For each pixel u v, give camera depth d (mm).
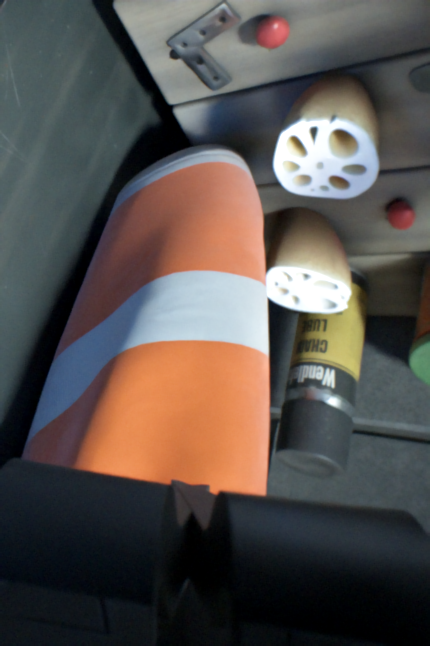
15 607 57
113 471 339
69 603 58
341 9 427
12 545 63
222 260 410
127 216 492
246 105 526
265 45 445
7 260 450
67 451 368
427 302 555
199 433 344
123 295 430
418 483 583
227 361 363
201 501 102
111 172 558
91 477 69
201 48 493
